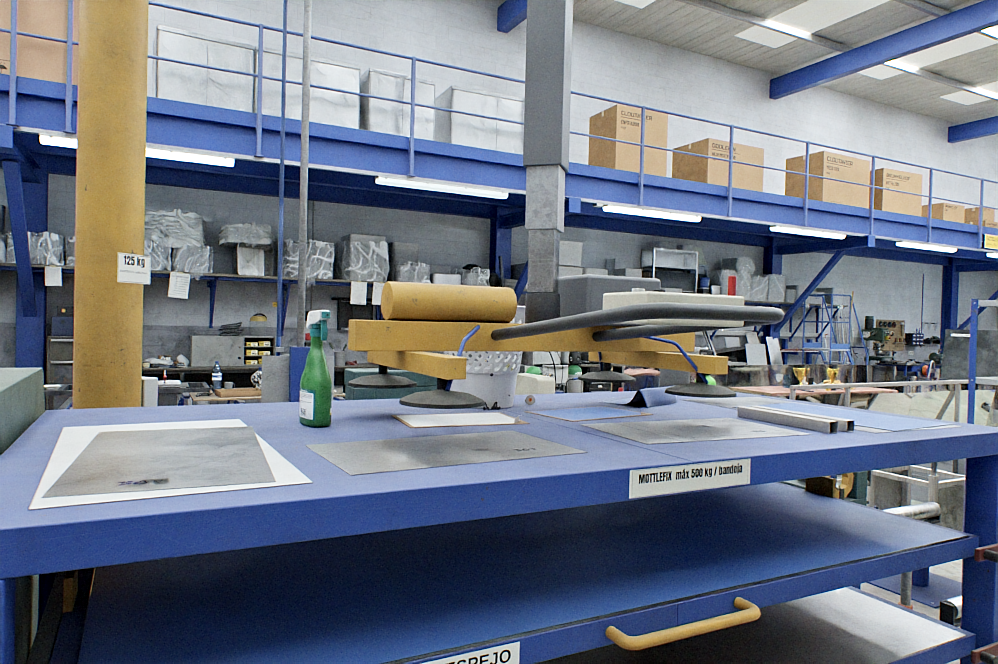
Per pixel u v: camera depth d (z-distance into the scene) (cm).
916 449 160.2
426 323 158.1
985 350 1070.9
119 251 209.3
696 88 1241.6
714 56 1255.0
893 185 1248.5
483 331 165.0
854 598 200.2
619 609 126.0
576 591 133.9
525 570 144.6
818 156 1154.5
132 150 211.7
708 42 1193.8
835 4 1038.2
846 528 181.0
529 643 115.7
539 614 123.0
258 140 692.5
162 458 117.1
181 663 102.6
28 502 89.7
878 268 1497.4
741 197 1013.8
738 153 1061.0
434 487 103.7
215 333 875.2
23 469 108.1
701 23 1119.5
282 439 139.9
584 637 120.9
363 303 899.8
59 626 120.0
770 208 1052.6
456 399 135.9
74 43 618.1
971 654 172.0
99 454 119.1
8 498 91.3
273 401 359.2
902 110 1523.7
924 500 585.7
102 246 206.9
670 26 1133.7
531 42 171.3
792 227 1065.5
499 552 155.4
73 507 87.9
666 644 168.4
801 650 167.0
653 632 121.4
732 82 1282.5
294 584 133.9
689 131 1236.3
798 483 285.0
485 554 153.8
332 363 373.1
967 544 176.4
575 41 1118.3
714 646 168.0
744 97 1297.8
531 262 173.3
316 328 158.4
